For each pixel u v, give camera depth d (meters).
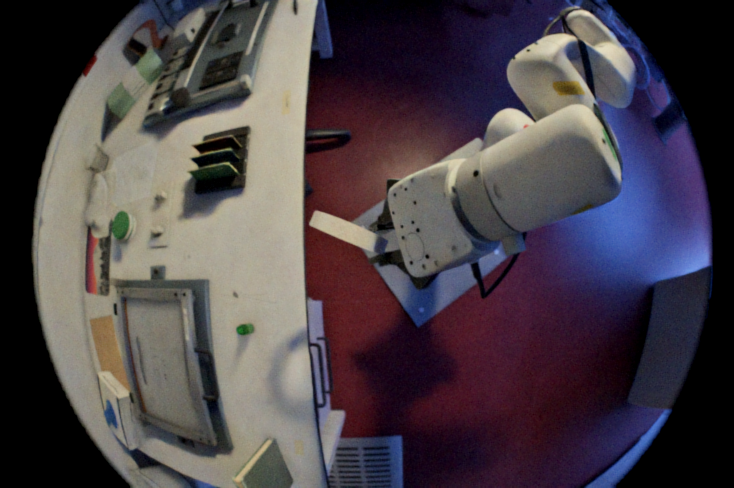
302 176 0.612
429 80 1.484
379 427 1.227
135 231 0.600
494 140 0.451
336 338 1.292
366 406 1.244
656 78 1.092
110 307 0.569
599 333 1.269
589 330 1.274
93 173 0.631
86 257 0.589
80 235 0.580
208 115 0.642
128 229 0.567
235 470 0.510
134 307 0.535
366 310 1.309
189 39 0.646
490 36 1.561
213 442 0.475
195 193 0.610
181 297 0.522
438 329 1.294
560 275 1.322
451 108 1.454
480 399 1.240
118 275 0.583
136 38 0.584
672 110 0.980
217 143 0.564
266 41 0.680
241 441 0.526
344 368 1.272
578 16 0.221
